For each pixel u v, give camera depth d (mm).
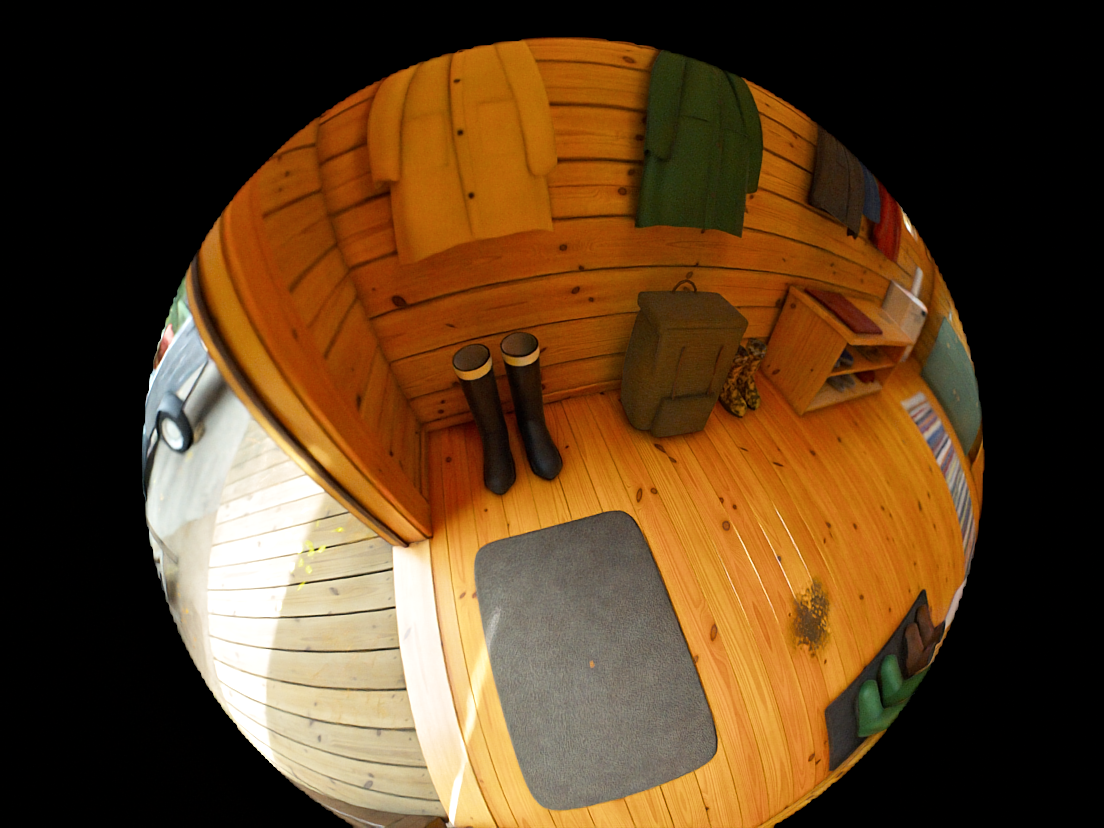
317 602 739
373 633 705
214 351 237
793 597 718
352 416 545
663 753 513
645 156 498
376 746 502
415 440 1001
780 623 681
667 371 829
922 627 448
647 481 973
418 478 939
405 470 840
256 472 1045
